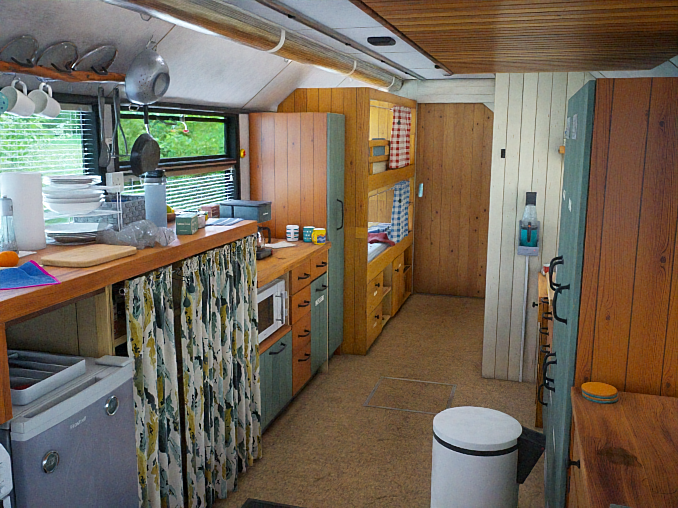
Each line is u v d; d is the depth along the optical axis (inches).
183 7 92.59
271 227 172.98
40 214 89.00
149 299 86.56
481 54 82.46
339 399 157.28
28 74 86.74
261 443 134.80
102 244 88.78
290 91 180.05
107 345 83.68
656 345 70.36
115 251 83.64
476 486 85.83
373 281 192.48
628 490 51.21
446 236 254.43
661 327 69.92
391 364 181.32
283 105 182.42
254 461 127.41
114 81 103.91
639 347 70.88
